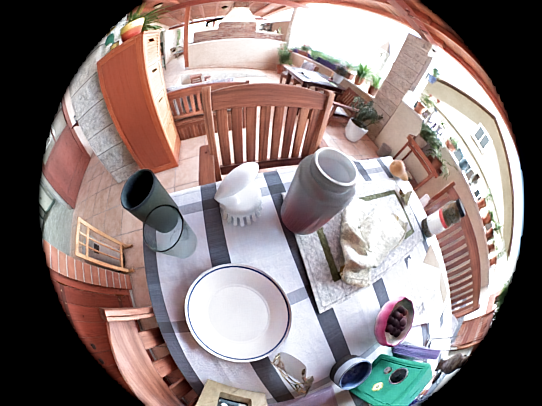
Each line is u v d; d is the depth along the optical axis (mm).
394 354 186
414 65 856
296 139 664
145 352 97
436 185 1290
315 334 221
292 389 143
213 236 280
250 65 3622
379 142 2049
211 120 449
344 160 207
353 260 254
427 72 826
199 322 187
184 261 243
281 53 3156
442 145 1054
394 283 296
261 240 297
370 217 336
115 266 535
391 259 324
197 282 219
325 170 264
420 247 369
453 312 389
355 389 117
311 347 205
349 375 155
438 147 1123
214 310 209
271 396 126
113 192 914
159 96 705
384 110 1724
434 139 992
